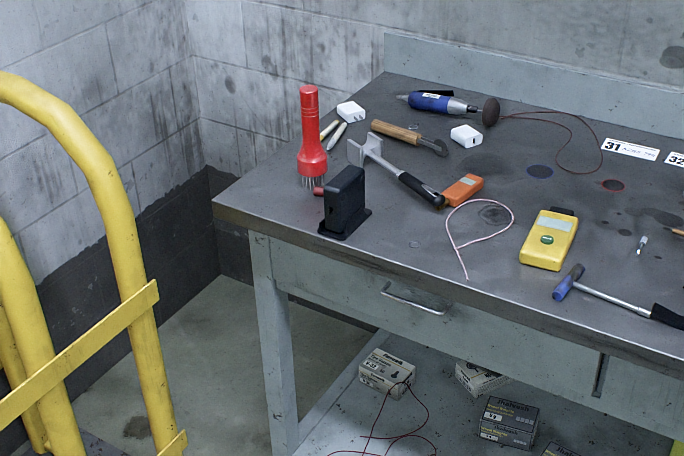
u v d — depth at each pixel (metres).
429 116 1.822
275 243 1.603
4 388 2.120
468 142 1.695
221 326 2.621
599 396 1.384
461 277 1.351
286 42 2.182
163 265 2.554
